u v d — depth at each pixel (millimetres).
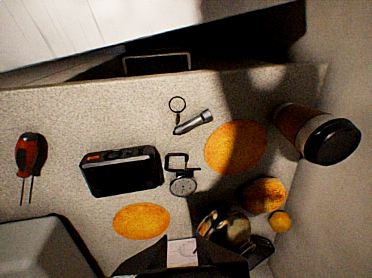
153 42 1021
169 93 258
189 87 259
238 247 316
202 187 361
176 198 364
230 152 324
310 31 311
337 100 278
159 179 307
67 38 198
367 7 224
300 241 408
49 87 232
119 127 272
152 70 387
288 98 292
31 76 410
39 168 284
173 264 478
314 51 308
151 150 275
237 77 262
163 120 277
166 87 254
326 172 315
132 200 349
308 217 373
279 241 498
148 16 200
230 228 318
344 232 294
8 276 253
